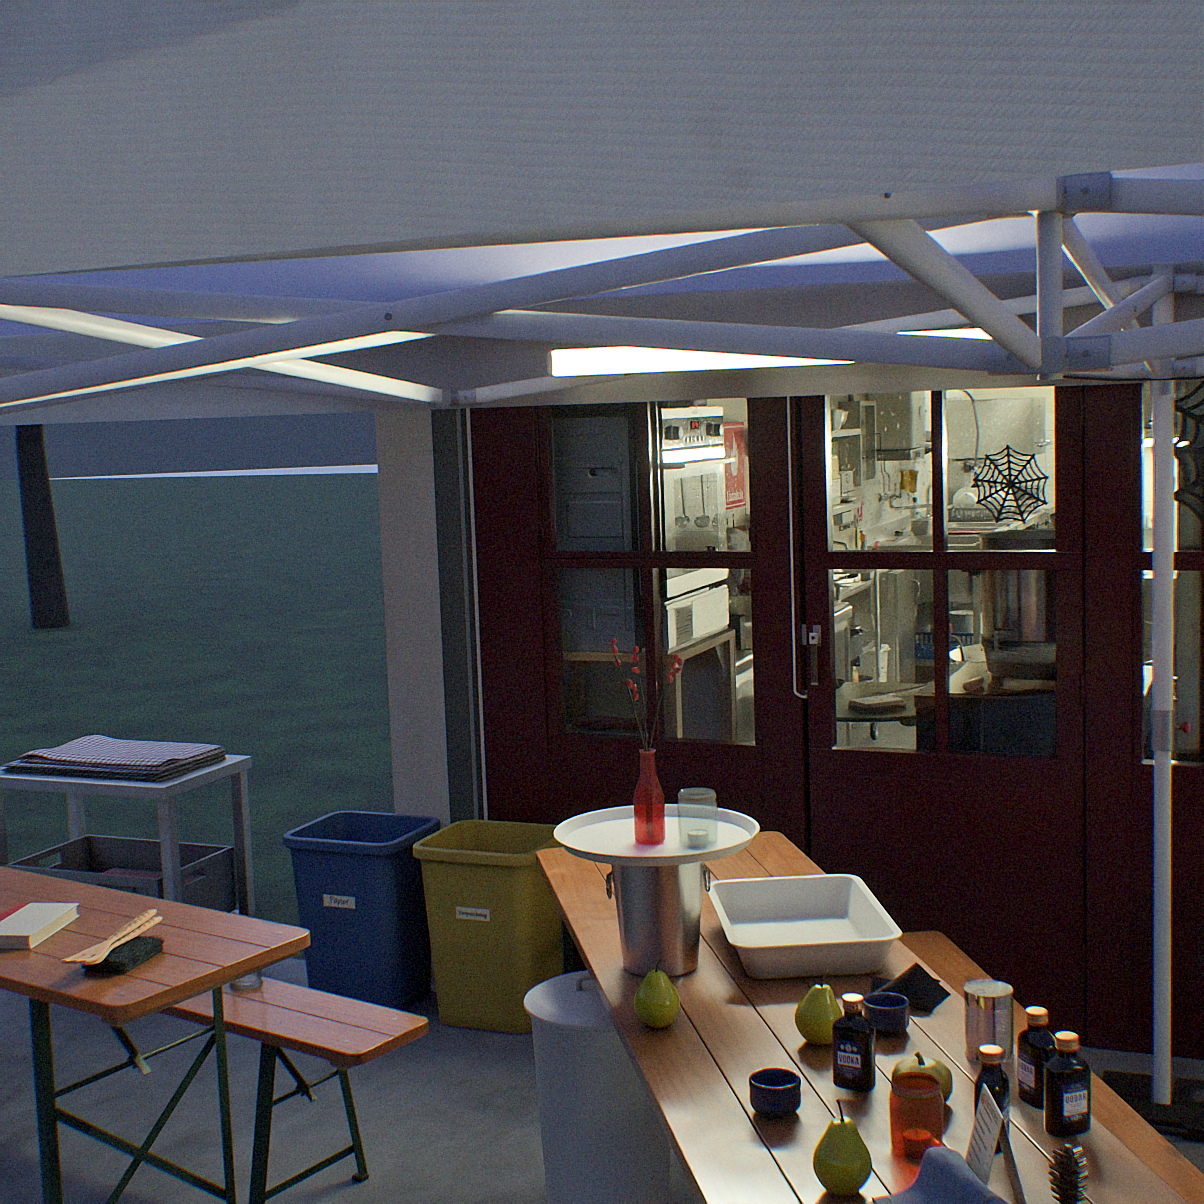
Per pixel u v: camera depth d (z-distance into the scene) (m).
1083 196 2.048
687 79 0.151
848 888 3.338
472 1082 4.489
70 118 0.185
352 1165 4.016
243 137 0.175
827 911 3.341
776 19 0.147
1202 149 0.132
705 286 4.350
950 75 0.140
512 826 5.077
